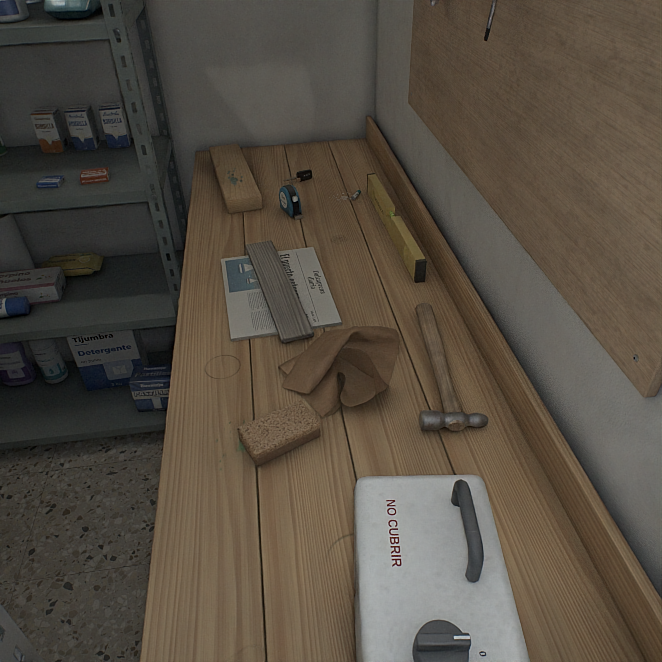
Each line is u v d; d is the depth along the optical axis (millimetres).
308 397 953
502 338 952
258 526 771
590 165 653
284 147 1846
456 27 1016
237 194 1481
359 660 563
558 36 691
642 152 563
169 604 690
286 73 1730
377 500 524
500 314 997
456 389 961
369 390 958
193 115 1767
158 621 675
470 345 1048
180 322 1126
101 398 2077
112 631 1551
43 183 1483
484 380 976
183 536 761
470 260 1116
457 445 868
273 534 760
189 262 1300
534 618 666
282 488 816
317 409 929
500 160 893
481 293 1076
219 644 653
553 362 824
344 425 914
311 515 780
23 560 1721
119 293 1816
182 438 893
